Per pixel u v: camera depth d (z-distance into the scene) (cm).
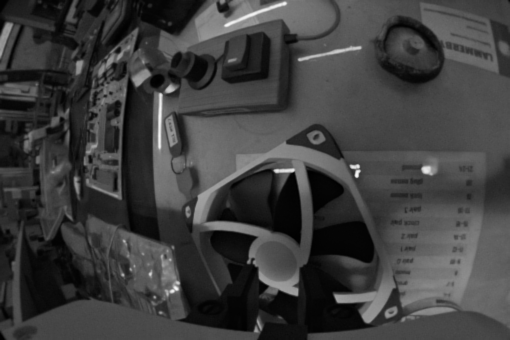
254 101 14.1
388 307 9.5
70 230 42.4
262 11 16.9
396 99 12.1
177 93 22.8
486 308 7.7
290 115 16.2
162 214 24.9
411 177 11.9
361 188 13.7
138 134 27.3
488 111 8.4
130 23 28.7
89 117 34.2
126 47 27.7
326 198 13.6
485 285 8.2
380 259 10.1
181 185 20.7
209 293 21.5
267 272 13.7
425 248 11.2
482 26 7.3
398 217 12.4
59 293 53.7
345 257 14.3
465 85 9.2
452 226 10.2
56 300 48.5
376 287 10.3
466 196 9.7
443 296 10.1
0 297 16.9
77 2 107.0
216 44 15.7
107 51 34.0
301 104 15.7
